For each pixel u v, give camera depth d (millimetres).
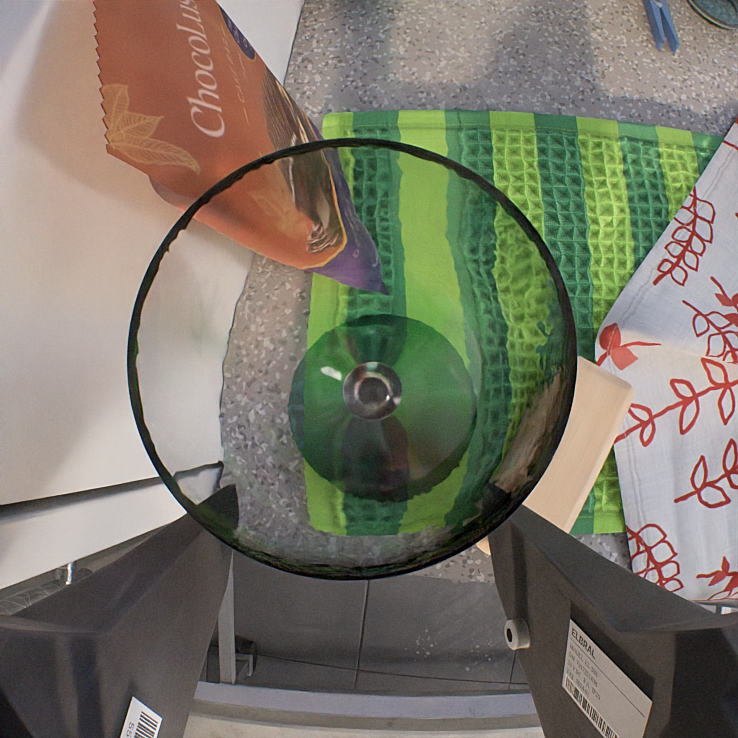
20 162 99
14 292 106
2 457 106
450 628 1124
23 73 91
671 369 265
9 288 104
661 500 258
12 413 109
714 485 257
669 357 265
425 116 285
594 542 261
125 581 79
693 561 253
